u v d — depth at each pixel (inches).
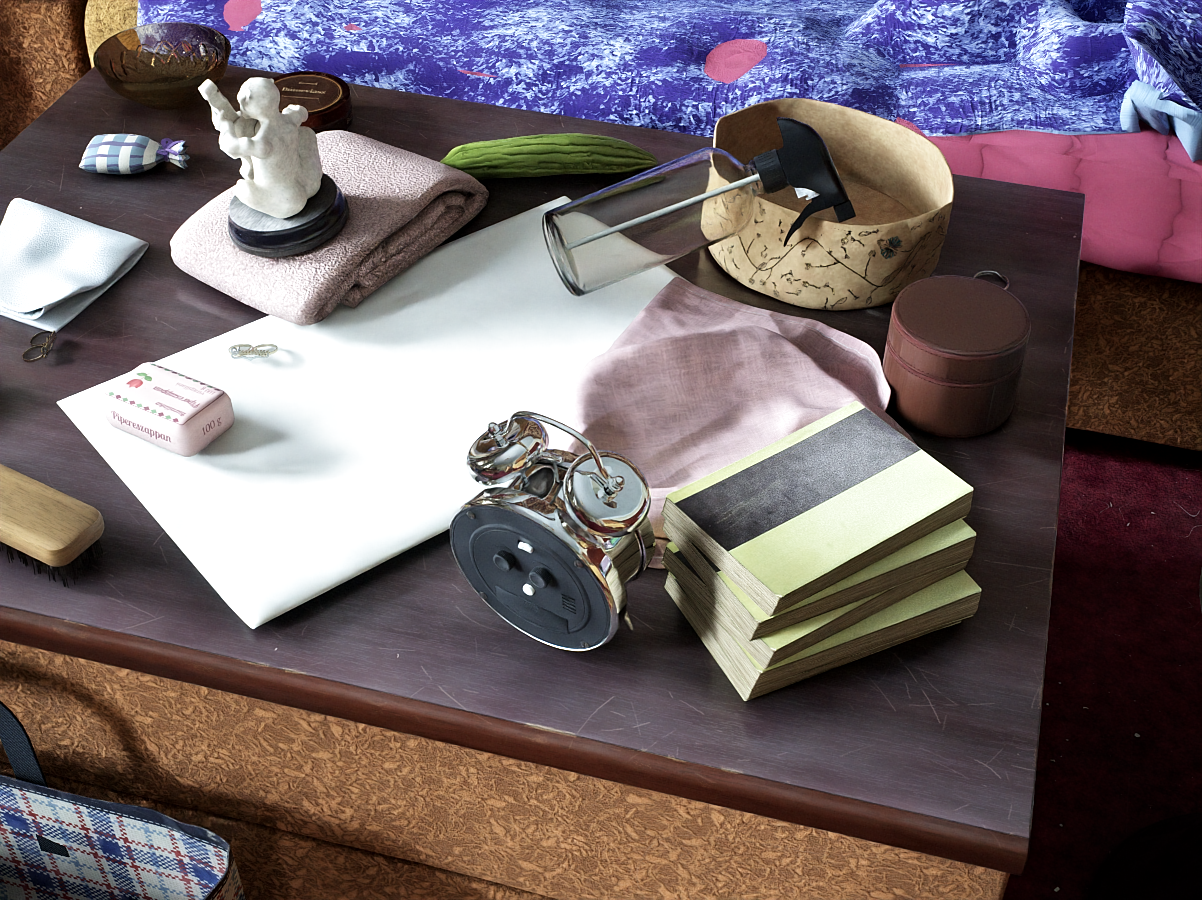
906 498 39.15
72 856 44.57
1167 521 71.29
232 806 44.08
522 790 40.04
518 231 53.91
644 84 65.21
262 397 46.99
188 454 44.35
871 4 69.64
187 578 41.37
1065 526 70.95
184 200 55.09
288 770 42.19
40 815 43.42
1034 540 42.94
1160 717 62.75
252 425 46.02
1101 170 62.40
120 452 45.04
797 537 38.05
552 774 39.29
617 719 38.06
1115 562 69.27
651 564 41.92
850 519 38.57
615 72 65.69
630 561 38.08
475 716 38.02
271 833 44.47
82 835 43.52
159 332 49.35
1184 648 65.53
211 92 46.81
